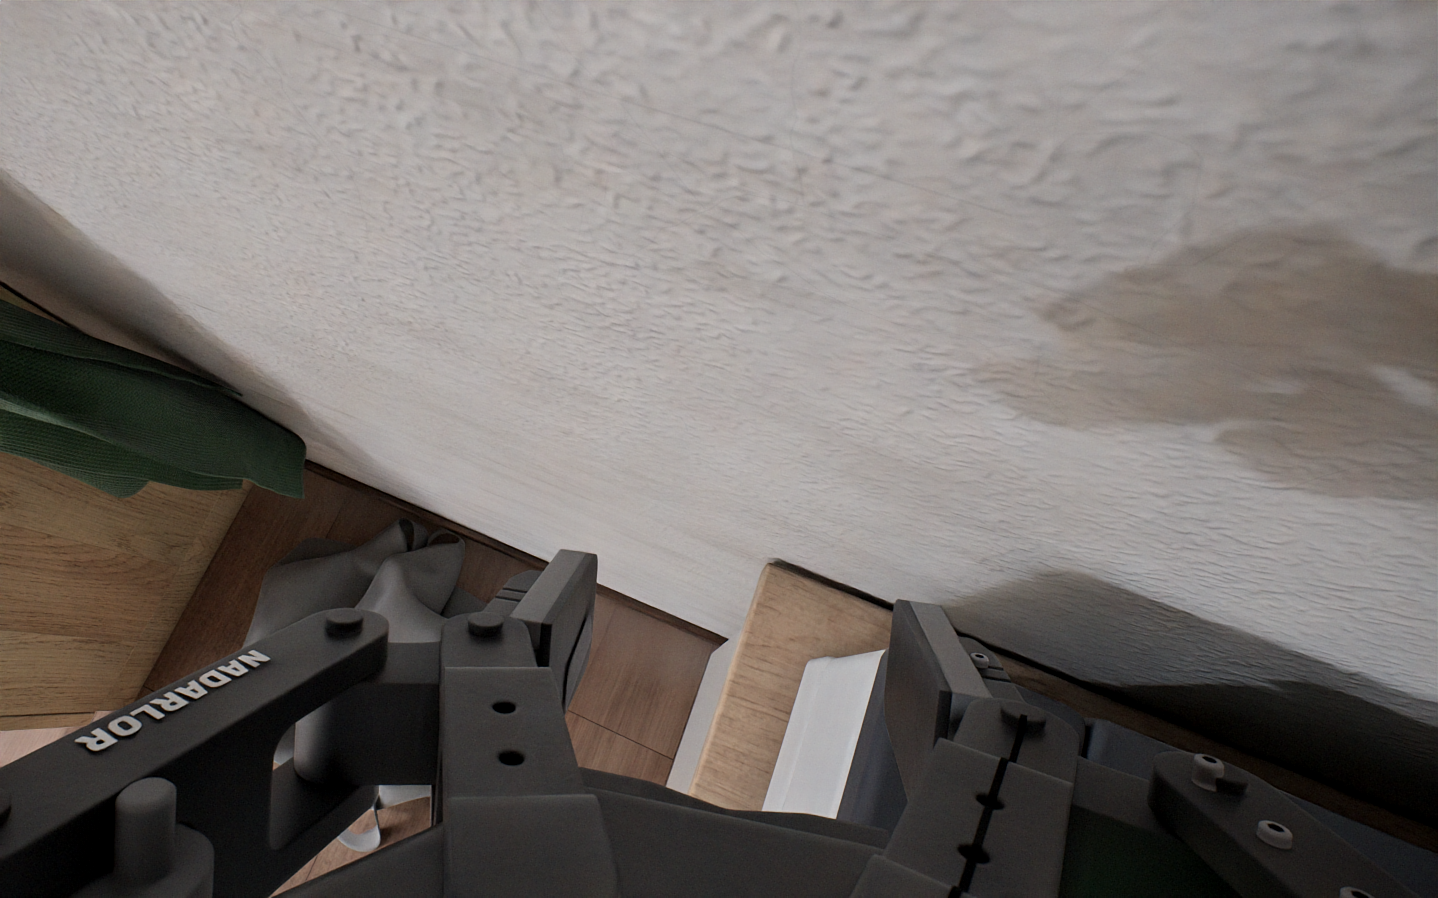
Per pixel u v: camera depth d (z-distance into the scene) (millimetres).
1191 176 113
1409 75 89
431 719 111
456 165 198
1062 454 206
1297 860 80
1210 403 160
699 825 80
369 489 1240
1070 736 100
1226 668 313
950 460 239
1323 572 206
